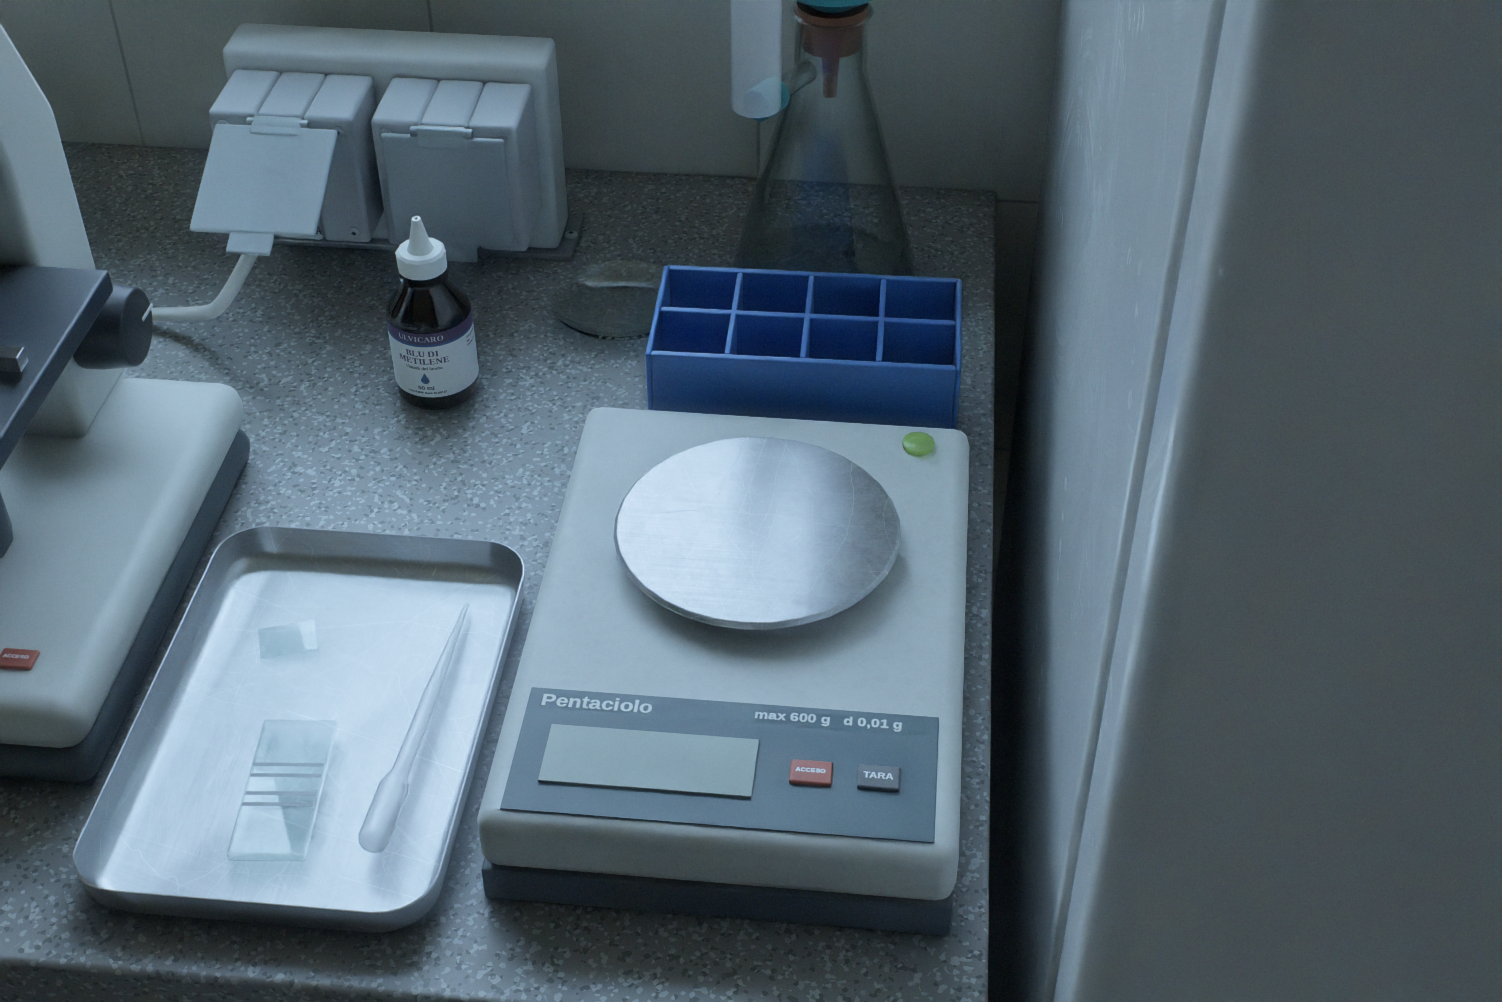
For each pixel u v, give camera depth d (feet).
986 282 3.652
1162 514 1.747
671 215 3.833
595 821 2.443
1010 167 3.884
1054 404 3.063
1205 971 2.144
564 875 2.503
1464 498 1.671
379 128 3.379
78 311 2.716
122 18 3.868
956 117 3.822
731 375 3.104
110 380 3.102
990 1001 3.683
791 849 2.420
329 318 3.563
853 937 2.503
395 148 3.383
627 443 3.021
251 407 3.359
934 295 3.268
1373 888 2.022
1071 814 2.351
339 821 2.647
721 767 2.501
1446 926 2.050
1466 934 2.055
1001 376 4.227
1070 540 2.614
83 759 2.661
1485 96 1.423
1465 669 1.803
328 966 2.469
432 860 2.595
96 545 2.839
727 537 2.787
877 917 2.488
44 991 2.512
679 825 2.437
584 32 3.783
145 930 2.512
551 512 3.145
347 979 2.454
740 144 3.913
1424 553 1.716
